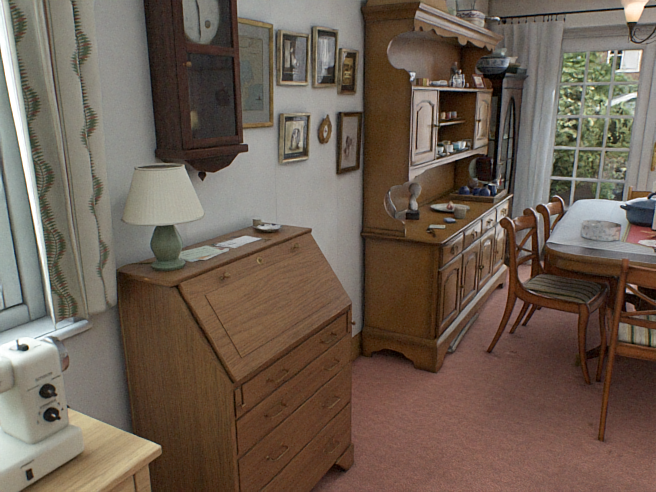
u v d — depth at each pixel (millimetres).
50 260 1437
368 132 3041
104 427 1361
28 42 1300
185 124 1700
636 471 2313
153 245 1636
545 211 3545
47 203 1409
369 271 3243
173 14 1619
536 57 4729
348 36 2786
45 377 1168
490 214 3913
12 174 1504
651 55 4542
